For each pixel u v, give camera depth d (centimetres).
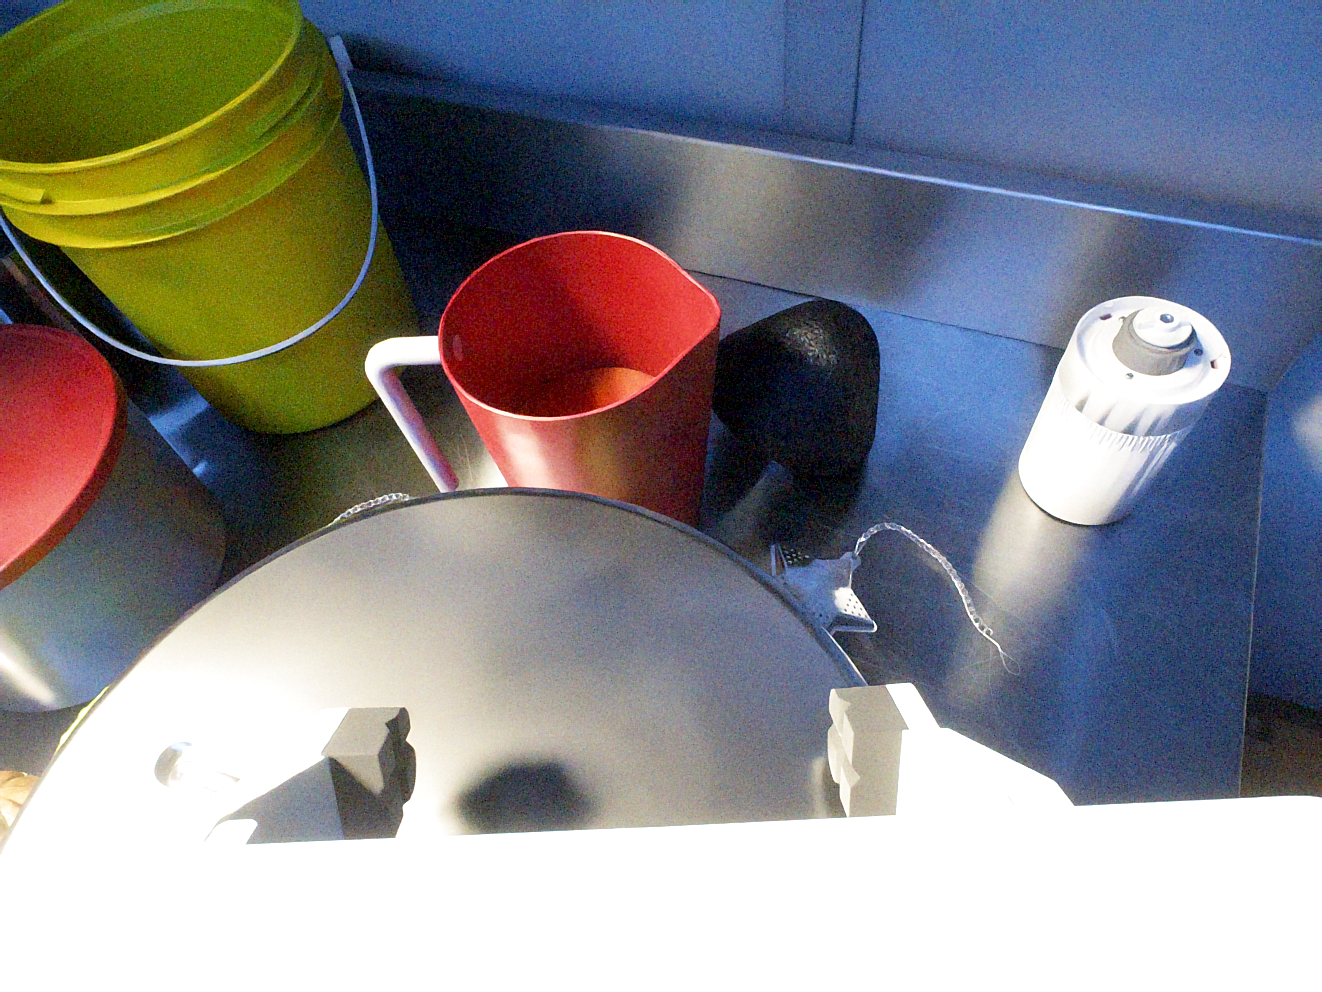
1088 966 8.2
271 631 19.7
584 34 48.9
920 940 8.6
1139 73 39.2
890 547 44.7
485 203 60.0
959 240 47.2
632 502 37.6
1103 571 42.7
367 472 51.1
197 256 40.8
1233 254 41.7
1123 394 36.2
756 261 54.4
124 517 51.2
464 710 18.2
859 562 43.8
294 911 9.2
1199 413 37.2
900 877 9.4
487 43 52.0
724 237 53.9
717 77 47.8
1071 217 43.5
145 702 19.0
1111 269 45.0
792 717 17.3
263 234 41.6
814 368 41.8
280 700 18.7
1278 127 38.8
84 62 45.5
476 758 17.6
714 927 8.8
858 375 42.2
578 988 8.2
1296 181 40.3
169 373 57.5
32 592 48.9
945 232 47.2
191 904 9.3
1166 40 37.7
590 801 16.9
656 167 51.4
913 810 13.8
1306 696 73.7
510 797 17.1
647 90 50.3
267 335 45.9
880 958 8.4
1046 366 50.0
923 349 51.7
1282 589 63.8
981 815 10.4
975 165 45.1
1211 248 41.9
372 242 45.0
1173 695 39.1
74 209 37.3
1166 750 37.8
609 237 36.8
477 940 8.8
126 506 51.6
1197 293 44.1
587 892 9.3
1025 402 48.8
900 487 46.6
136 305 43.6
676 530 20.0
